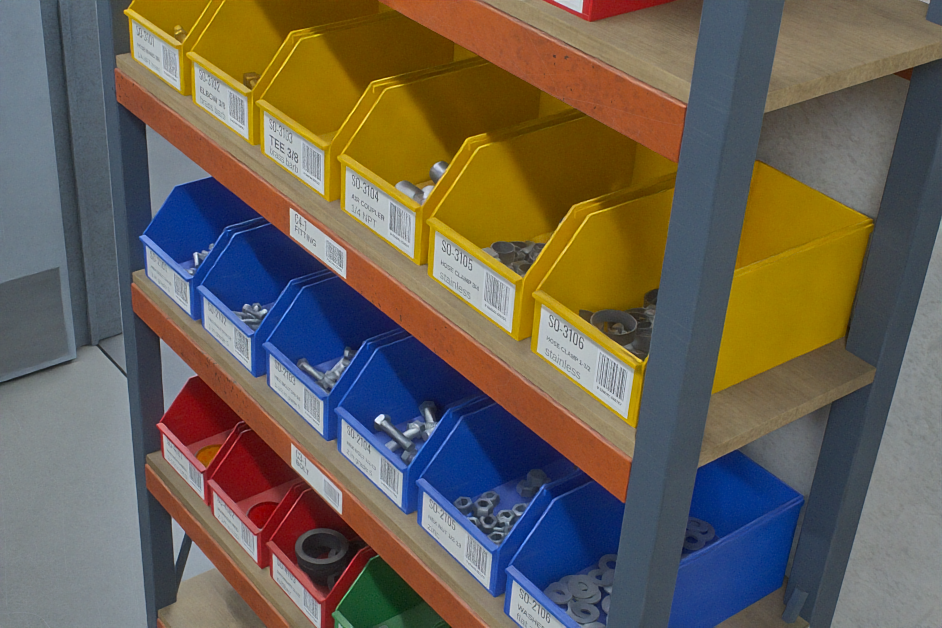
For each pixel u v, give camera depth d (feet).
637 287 4.362
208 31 5.428
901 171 3.948
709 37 3.174
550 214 4.754
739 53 3.122
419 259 4.561
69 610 8.423
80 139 9.942
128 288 6.505
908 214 3.971
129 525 9.089
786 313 4.098
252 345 5.735
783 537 4.762
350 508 5.317
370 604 5.998
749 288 3.920
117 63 5.897
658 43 3.484
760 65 3.185
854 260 4.192
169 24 5.907
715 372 4.013
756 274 3.894
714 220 3.350
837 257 4.126
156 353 6.749
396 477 5.109
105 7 5.798
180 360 10.685
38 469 9.507
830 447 4.470
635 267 4.309
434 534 5.014
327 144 4.805
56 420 9.971
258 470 6.709
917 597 4.554
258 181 5.149
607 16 3.611
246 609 7.605
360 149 4.790
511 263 4.465
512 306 4.199
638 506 3.884
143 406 6.850
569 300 4.189
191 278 6.030
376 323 5.989
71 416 10.020
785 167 4.477
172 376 10.504
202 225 6.494
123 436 9.863
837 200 4.347
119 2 5.786
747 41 3.116
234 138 5.287
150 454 7.006
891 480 4.499
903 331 4.211
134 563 8.796
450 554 4.964
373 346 5.369
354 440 5.289
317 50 5.141
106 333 10.854
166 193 12.919
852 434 4.380
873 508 4.596
